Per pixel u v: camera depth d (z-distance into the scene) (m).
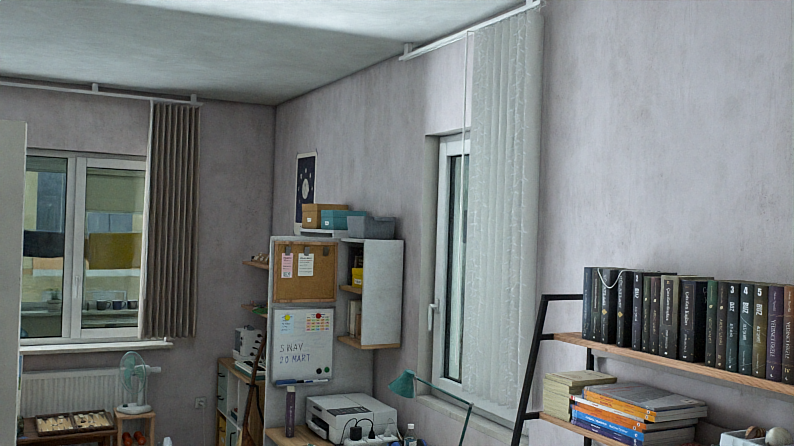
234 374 5.450
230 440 5.194
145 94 5.461
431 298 3.752
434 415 3.552
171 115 5.469
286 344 3.894
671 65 2.319
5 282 1.505
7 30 3.762
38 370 5.157
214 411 5.726
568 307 2.716
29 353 5.027
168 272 5.426
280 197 5.743
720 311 1.907
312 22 3.424
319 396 3.959
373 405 3.801
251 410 4.892
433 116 3.649
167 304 5.424
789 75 1.961
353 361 4.082
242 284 5.814
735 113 2.106
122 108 5.389
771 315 1.779
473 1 3.027
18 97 5.078
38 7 3.325
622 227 2.485
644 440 2.056
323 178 4.943
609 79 2.562
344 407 3.739
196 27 3.581
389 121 4.083
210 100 5.681
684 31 2.277
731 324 1.874
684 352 2.006
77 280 5.282
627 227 2.465
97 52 4.200
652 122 2.382
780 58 1.986
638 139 2.433
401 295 3.855
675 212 2.287
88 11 3.363
